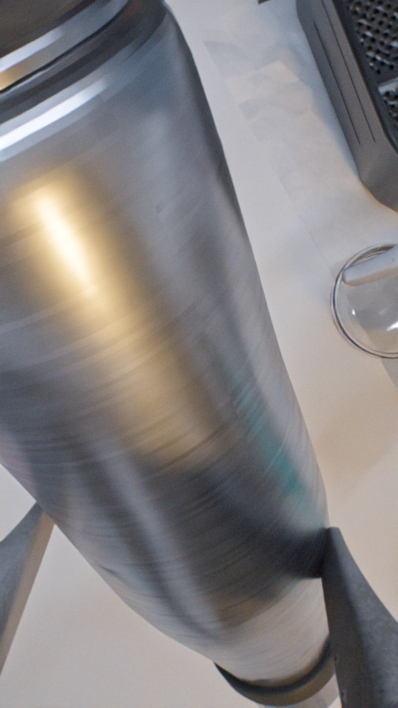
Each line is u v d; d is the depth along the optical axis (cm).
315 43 49.4
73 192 7.8
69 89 7.4
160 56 8.4
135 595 14.9
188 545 12.9
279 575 15.0
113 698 49.1
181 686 48.9
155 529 12.4
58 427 10.1
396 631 13.3
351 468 49.6
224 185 10.2
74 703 49.2
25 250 7.9
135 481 11.3
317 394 50.2
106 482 11.3
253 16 52.9
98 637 49.5
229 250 10.4
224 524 12.9
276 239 51.3
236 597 14.6
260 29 52.8
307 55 52.4
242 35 52.8
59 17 7.6
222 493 12.4
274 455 13.2
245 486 12.7
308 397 50.2
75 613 49.8
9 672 49.7
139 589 14.4
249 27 52.8
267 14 52.8
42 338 8.8
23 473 11.7
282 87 52.3
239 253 10.8
